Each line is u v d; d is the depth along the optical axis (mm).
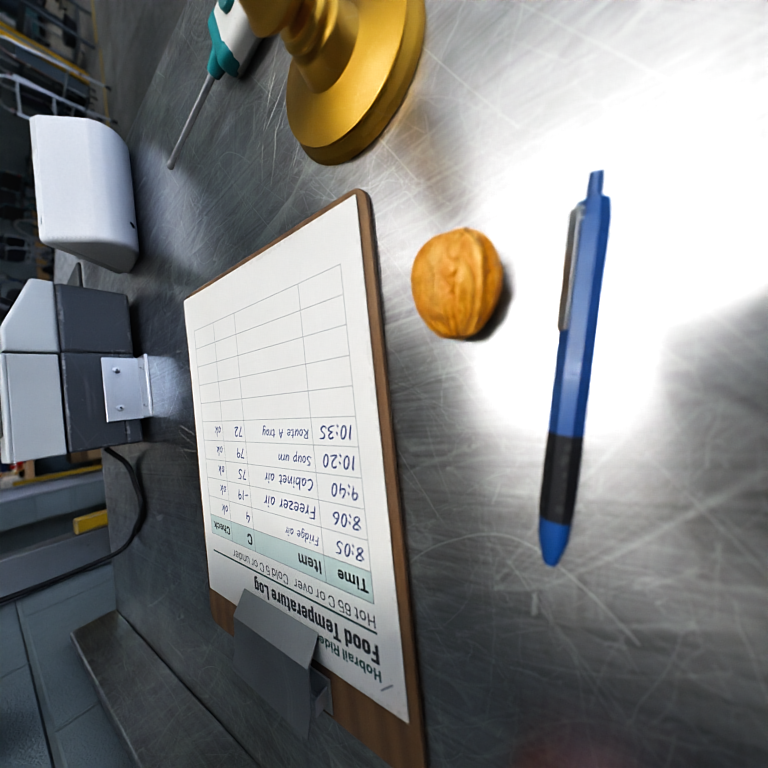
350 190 162
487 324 125
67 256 867
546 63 109
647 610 98
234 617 234
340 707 183
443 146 133
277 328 204
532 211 114
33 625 541
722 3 83
